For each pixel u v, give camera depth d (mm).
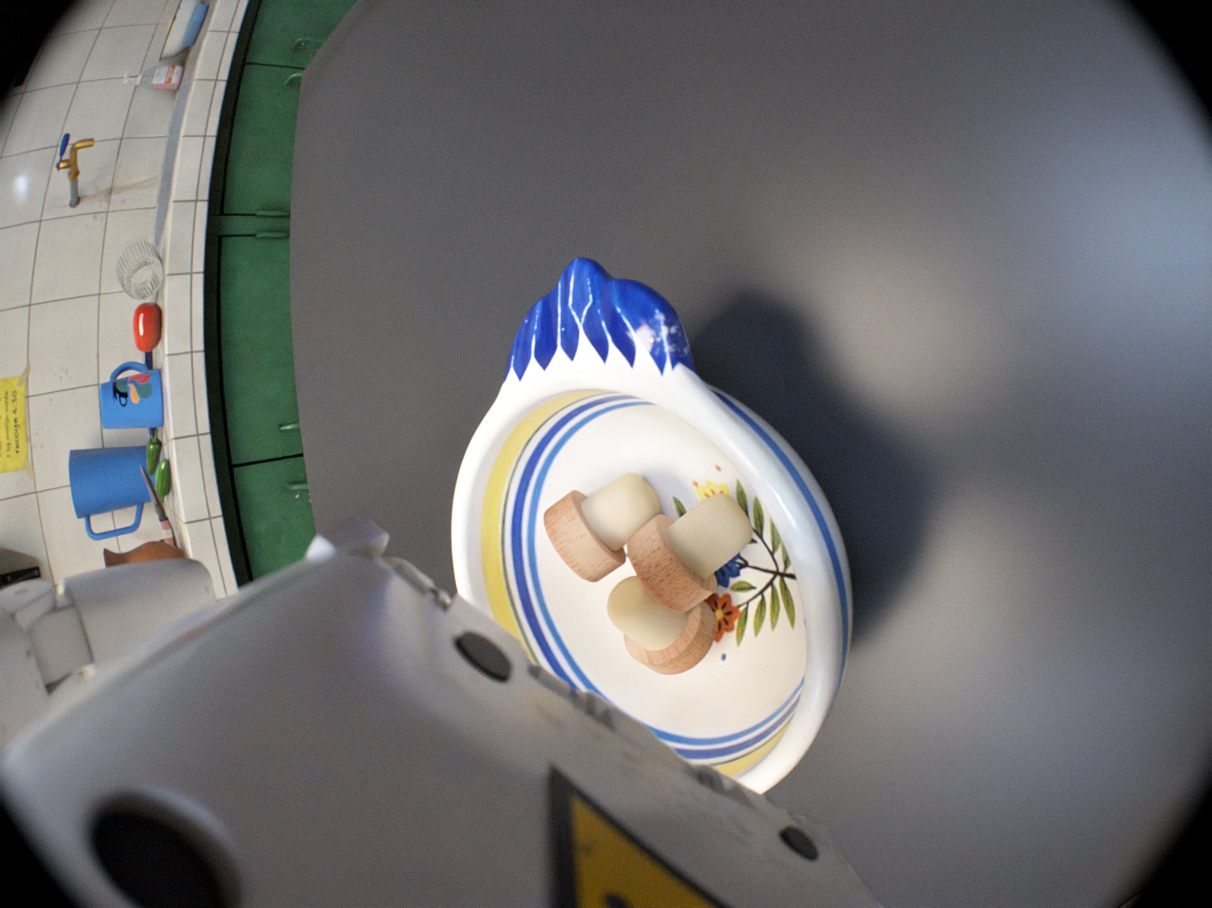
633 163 203
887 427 158
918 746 157
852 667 173
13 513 648
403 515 358
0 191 518
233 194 639
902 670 161
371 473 383
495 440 176
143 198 870
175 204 551
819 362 169
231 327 659
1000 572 137
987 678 140
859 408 163
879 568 164
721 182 181
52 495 739
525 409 164
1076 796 111
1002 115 111
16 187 560
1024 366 126
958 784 145
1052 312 117
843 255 158
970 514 142
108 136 749
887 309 152
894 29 125
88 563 801
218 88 563
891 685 163
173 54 758
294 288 461
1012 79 105
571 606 213
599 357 139
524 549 209
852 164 149
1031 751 127
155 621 60
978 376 136
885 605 164
